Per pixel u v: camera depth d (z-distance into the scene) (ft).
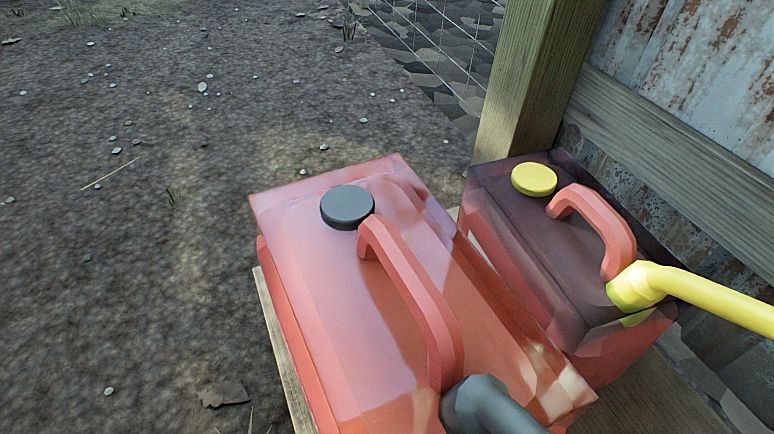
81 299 2.323
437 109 3.706
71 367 2.060
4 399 1.949
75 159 3.150
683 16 1.553
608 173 2.061
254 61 4.258
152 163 3.161
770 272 1.456
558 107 2.079
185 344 2.156
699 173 1.589
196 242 2.620
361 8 5.268
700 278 1.012
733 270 1.689
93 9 5.073
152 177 3.033
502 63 2.025
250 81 3.982
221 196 2.904
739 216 1.499
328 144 3.339
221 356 2.117
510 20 1.893
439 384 0.888
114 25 4.779
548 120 2.117
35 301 2.307
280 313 1.162
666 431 1.505
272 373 2.064
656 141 1.714
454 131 3.483
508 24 1.913
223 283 2.416
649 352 1.712
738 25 1.404
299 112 3.657
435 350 0.841
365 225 1.029
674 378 1.640
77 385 2.002
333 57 4.348
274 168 3.122
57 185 2.975
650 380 1.632
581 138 2.159
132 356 2.105
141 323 2.231
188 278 2.435
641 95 1.777
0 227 2.671
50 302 2.305
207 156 3.227
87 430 1.868
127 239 2.625
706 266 1.749
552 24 1.713
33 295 2.332
